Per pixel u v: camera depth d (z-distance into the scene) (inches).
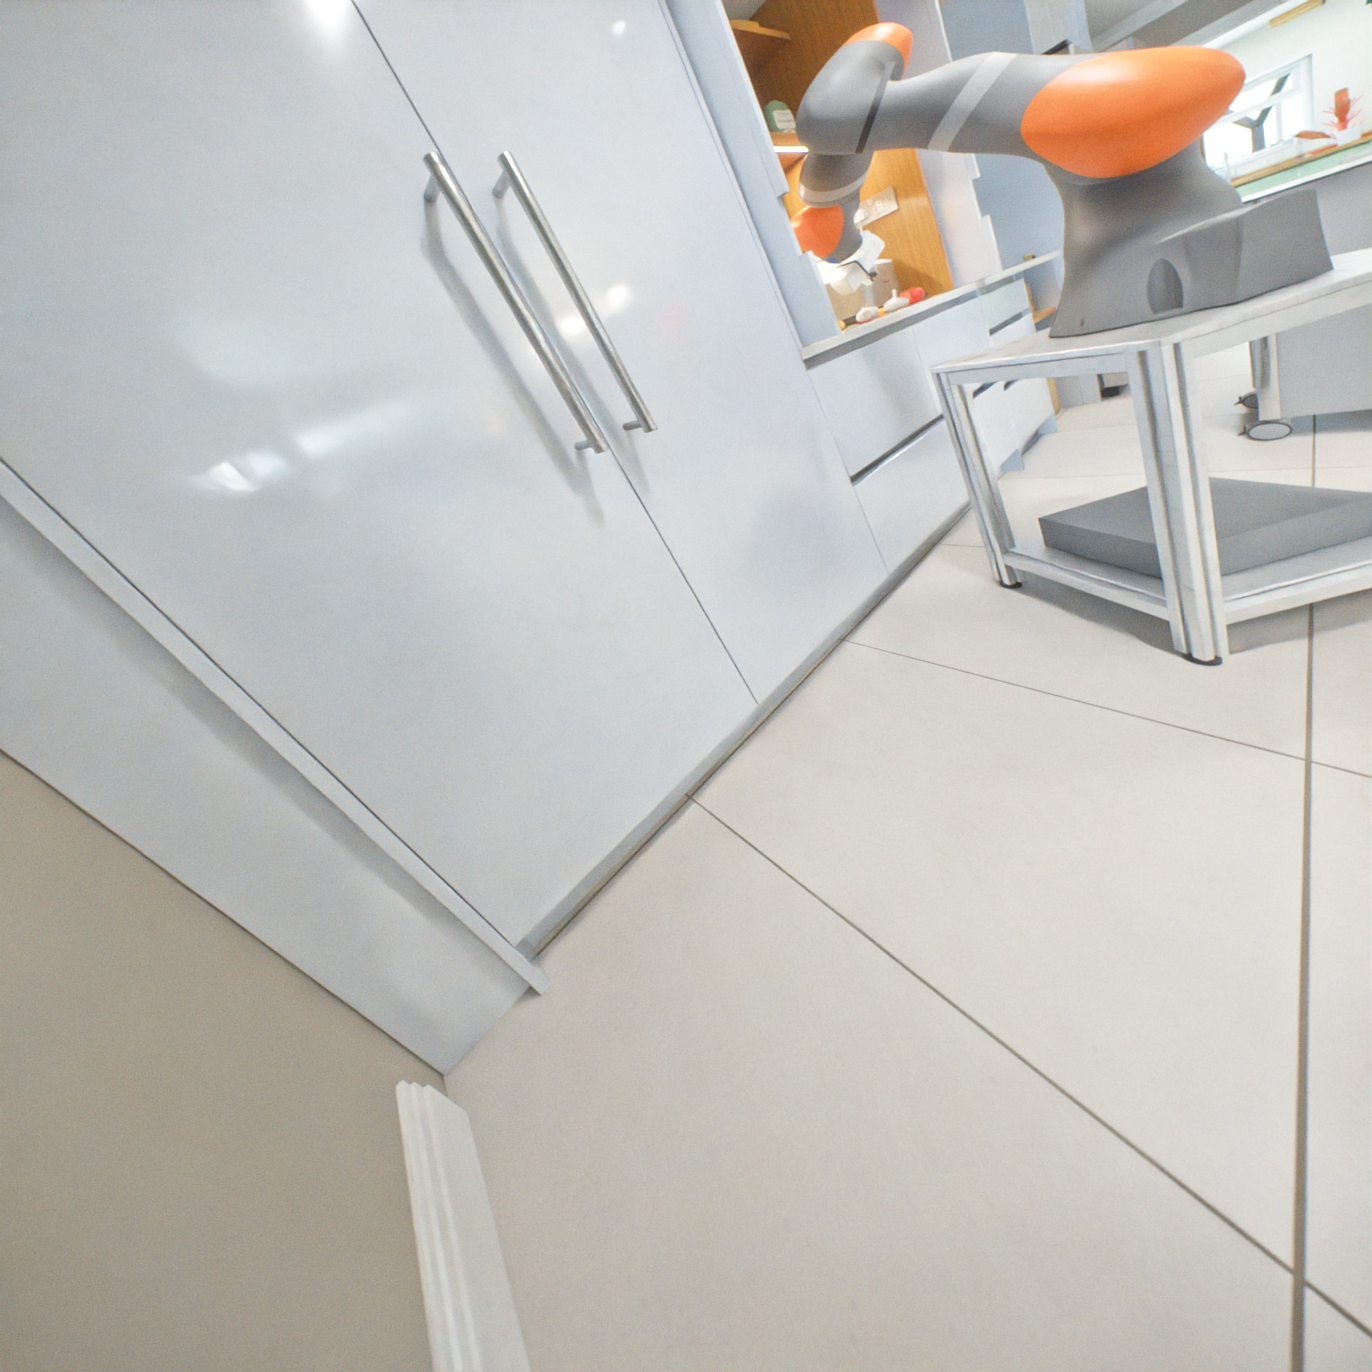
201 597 17.39
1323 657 27.53
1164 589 28.98
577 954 25.87
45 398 15.34
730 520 32.82
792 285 35.54
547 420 25.21
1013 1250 14.14
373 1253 14.07
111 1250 9.67
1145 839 22.33
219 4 17.91
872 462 46.73
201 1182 11.75
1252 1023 16.51
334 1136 15.68
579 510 26.21
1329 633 28.76
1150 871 21.19
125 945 14.31
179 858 17.61
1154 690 29.06
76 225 15.77
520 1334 15.50
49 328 15.41
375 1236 14.48
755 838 28.66
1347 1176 13.54
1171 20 110.77
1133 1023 17.36
